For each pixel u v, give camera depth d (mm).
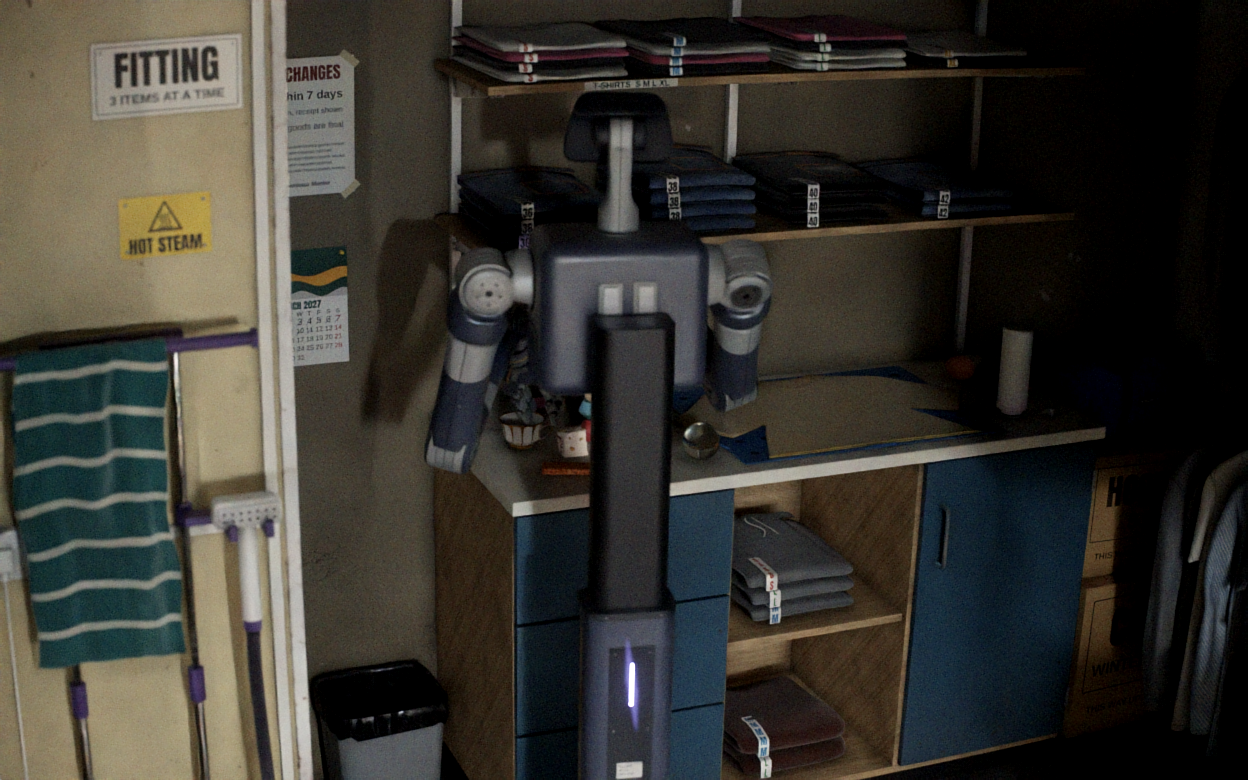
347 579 4425
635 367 3217
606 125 3256
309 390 4233
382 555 4438
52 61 2848
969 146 4639
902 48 4082
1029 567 4437
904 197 4335
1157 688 4479
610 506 3299
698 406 4408
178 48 2915
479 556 4153
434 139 4145
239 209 3047
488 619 4146
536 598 3968
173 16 2898
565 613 4006
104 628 2935
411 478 4400
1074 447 4367
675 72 3887
